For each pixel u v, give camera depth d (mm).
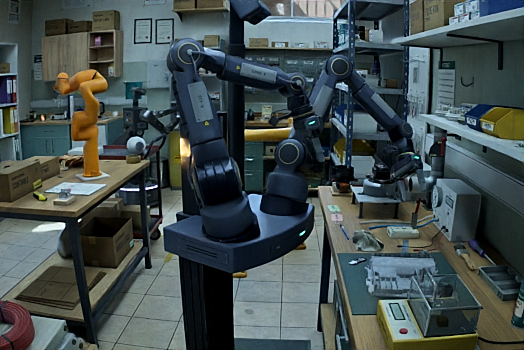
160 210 3730
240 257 1164
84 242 2698
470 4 1154
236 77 1171
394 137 1482
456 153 1753
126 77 5437
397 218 1757
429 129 2248
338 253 1414
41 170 2426
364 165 2772
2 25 4602
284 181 1421
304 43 5053
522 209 1166
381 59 3446
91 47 5101
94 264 2731
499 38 1278
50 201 2056
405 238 1542
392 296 1103
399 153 1449
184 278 1499
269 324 2506
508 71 1315
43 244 3536
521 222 1232
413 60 2414
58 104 5483
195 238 1212
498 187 1343
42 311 2120
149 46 5331
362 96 1453
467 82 1699
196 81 1111
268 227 1295
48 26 5041
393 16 2966
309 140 1298
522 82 1220
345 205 1944
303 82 1219
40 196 2050
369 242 1476
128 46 5342
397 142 1473
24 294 2235
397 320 911
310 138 1237
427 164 2281
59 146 5084
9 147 4706
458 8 1255
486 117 1089
